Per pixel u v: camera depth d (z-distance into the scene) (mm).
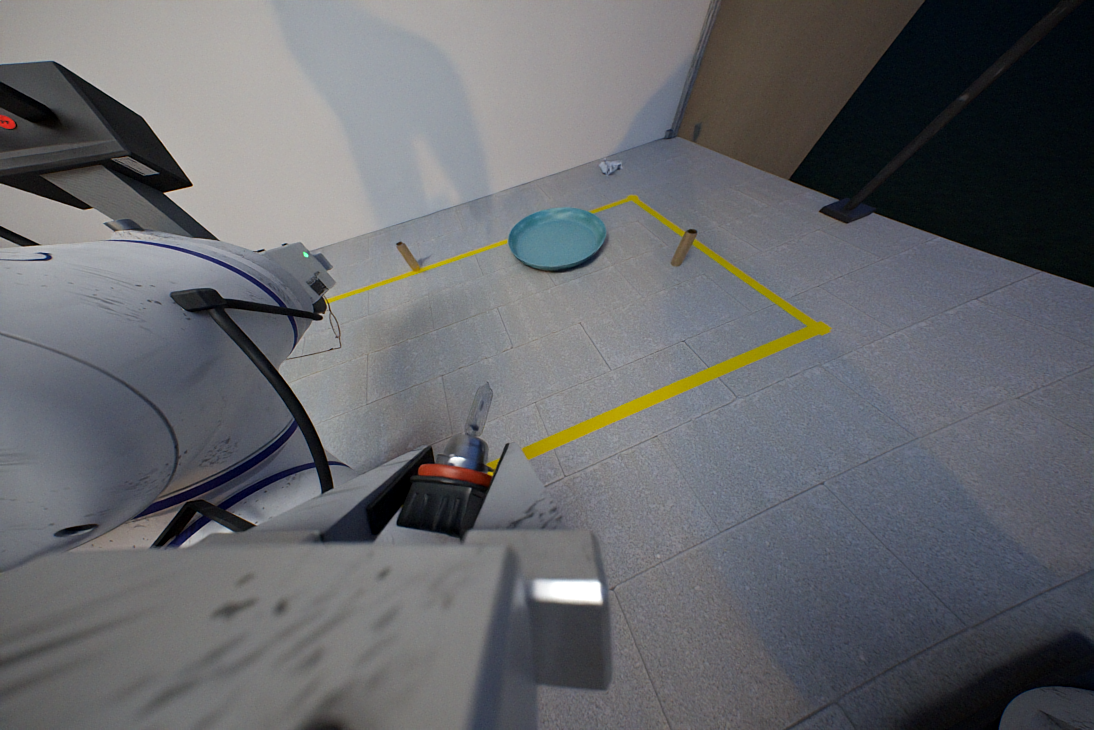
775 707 204
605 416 342
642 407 343
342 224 671
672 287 455
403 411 386
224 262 158
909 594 228
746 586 240
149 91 435
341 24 443
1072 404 291
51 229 518
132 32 396
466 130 610
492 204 713
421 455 89
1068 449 271
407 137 581
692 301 432
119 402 86
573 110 658
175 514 127
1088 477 258
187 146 489
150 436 91
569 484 303
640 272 487
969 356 329
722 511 272
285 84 470
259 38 429
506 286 514
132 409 88
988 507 253
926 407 303
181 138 480
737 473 289
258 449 151
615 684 218
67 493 81
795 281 428
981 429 287
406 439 361
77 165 146
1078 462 265
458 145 626
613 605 243
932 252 424
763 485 280
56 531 86
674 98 727
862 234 466
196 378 110
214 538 52
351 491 68
